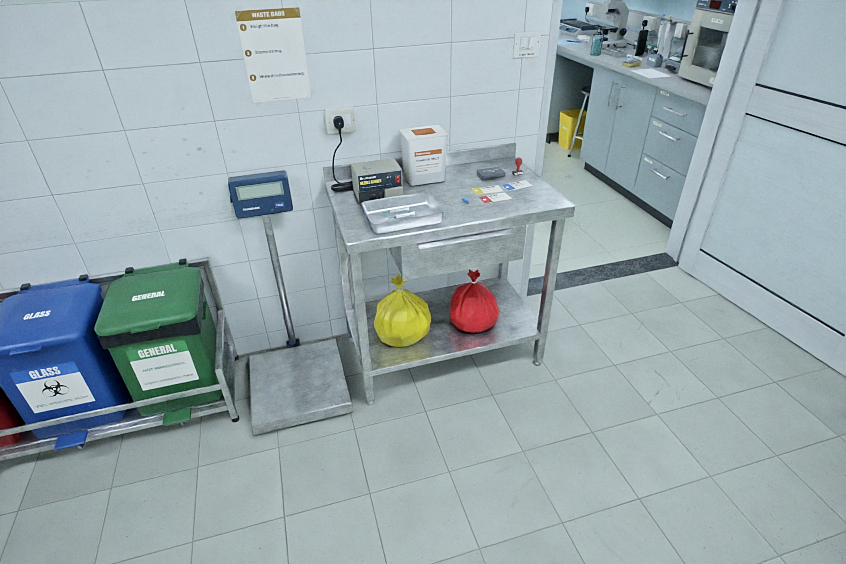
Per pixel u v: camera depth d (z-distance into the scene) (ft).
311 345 7.814
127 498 6.066
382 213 6.068
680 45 12.047
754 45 7.499
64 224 6.263
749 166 8.051
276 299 7.701
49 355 5.788
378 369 6.816
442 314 7.740
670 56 10.898
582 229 11.093
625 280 9.506
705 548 5.456
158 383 6.411
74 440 6.179
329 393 7.008
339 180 6.879
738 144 8.136
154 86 5.737
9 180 5.835
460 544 5.541
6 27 5.098
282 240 7.203
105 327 5.781
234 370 7.403
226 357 7.513
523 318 7.625
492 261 6.259
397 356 7.010
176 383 6.488
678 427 6.752
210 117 6.074
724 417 6.874
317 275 7.677
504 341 7.218
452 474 6.244
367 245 5.612
